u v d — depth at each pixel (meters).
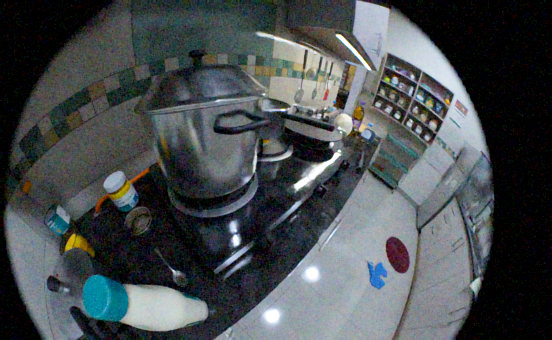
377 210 1.572
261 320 0.886
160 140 0.182
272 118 0.372
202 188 0.253
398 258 1.133
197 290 0.284
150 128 0.172
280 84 0.664
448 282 0.391
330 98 1.097
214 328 0.236
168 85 0.137
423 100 0.818
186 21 0.218
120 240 0.334
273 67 0.557
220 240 0.276
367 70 1.252
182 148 0.188
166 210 0.410
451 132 0.638
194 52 0.146
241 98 0.156
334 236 1.335
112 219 0.373
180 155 0.198
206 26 0.266
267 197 0.348
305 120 0.330
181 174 0.228
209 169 0.225
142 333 0.201
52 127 0.147
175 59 0.309
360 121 0.758
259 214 0.317
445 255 0.583
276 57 0.518
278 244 0.363
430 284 0.608
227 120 0.176
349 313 0.871
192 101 0.139
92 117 0.247
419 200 1.544
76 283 0.135
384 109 1.359
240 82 0.160
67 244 0.216
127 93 0.287
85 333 0.082
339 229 1.386
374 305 0.875
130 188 0.373
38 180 0.163
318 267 1.145
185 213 0.309
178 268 0.310
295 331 0.826
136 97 0.317
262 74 0.557
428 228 1.092
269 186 0.370
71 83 0.126
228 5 0.223
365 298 0.932
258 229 0.295
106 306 0.061
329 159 0.474
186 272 0.307
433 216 1.068
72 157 0.253
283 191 0.362
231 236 0.283
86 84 0.168
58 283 0.104
